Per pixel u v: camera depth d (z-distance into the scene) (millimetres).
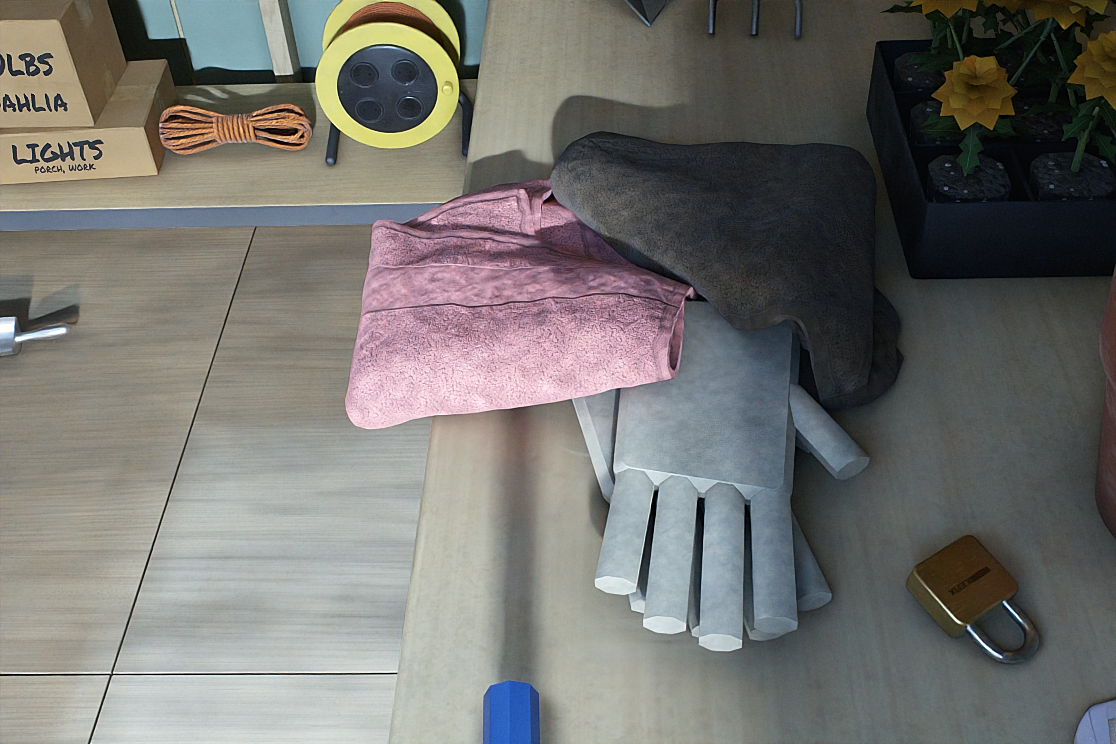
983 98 663
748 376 690
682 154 831
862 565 631
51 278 2238
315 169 2237
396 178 2207
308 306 2155
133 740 1571
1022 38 735
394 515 1816
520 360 693
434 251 783
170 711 1599
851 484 669
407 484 1857
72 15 2092
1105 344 580
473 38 2539
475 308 730
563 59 993
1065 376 720
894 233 820
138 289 2206
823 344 673
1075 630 599
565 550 645
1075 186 757
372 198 2168
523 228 802
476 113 943
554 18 1041
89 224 2198
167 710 1600
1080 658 588
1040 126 803
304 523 1811
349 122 2178
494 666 597
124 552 1786
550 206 828
